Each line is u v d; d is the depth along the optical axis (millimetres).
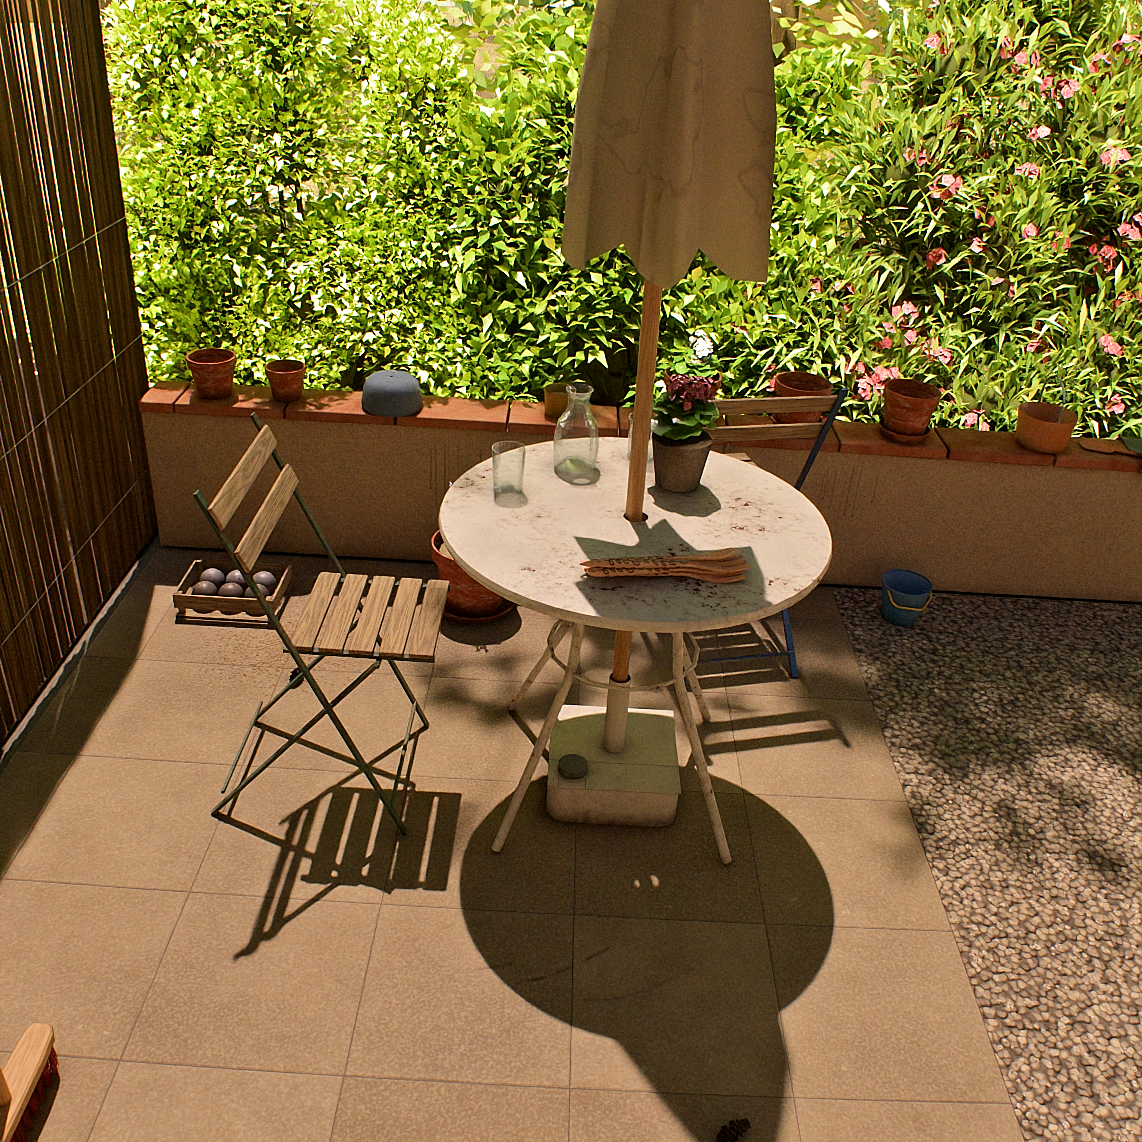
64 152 2644
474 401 3302
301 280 3600
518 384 3644
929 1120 1865
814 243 3425
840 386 3681
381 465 3270
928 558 3409
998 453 3207
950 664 3107
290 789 2499
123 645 2945
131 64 3237
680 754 2693
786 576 2048
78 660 2898
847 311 3455
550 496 2281
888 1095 1904
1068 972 2163
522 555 2058
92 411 2923
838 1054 1974
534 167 3383
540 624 3162
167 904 2181
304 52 3245
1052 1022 2055
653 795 2416
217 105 3274
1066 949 2215
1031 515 3326
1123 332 3477
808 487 3288
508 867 2332
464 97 3390
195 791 2472
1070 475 3254
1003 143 3359
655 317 2012
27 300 2520
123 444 3149
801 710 2878
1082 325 3420
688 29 1652
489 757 2641
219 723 2687
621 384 4255
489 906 2235
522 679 2925
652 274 1841
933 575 3440
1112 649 3227
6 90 2363
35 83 2497
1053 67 3471
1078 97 3200
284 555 3445
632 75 1733
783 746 2743
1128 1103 1907
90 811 2393
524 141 3315
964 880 2372
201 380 3156
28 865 2243
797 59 3611
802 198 3470
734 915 2252
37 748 2562
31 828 2336
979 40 3206
